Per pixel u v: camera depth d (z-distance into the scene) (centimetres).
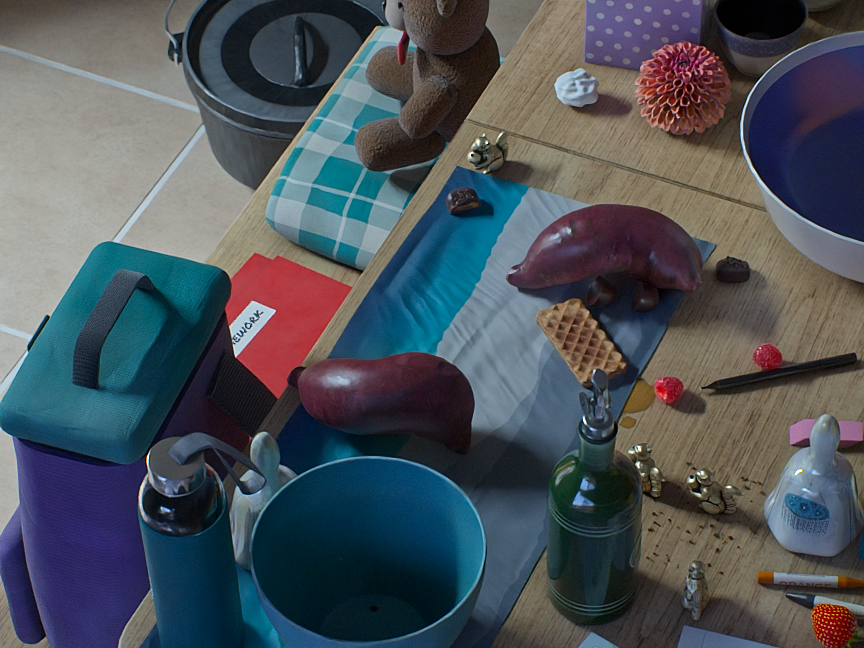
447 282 224.4
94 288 212.3
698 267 219.6
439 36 251.0
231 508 201.7
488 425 212.8
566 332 218.5
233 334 258.2
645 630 198.0
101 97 354.2
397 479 196.0
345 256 264.2
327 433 212.5
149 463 180.9
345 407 206.8
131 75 357.4
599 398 182.4
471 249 227.2
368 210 263.7
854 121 233.5
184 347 208.0
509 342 219.3
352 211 264.1
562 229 219.2
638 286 220.8
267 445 194.9
